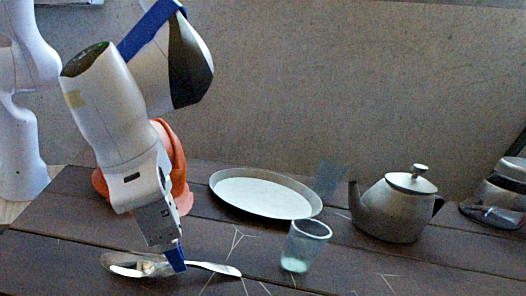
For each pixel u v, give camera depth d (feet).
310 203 2.345
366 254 1.888
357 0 2.661
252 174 2.697
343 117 3.241
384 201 1.910
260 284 1.709
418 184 1.801
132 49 1.339
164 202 1.416
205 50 1.259
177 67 1.259
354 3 2.681
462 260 1.823
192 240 2.027
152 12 1.275
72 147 4.652
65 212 2.314
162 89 1.335
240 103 3.549
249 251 1.931
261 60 3.227
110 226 2.165
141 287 1.719
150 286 1.723
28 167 2.964
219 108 3.664
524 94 2.565
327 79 3.103
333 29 2.850
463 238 2.005
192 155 4.112
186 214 2.280
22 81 2.510
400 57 2.774
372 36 2.767
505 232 2.056
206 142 3.950
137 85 1.251
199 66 1.254
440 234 2.046
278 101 3.393
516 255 1.850
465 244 1.952
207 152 4.019
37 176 3.068
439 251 1.898
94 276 1.795
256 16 3.018
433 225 2.155
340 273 1.759
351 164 3.469
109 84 1.159
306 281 1.715
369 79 2.965
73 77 1.178
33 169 3.007
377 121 3.140
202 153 4.049
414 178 1.846
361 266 1.801
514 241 1.970
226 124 3.739
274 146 3.680
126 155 1.298
